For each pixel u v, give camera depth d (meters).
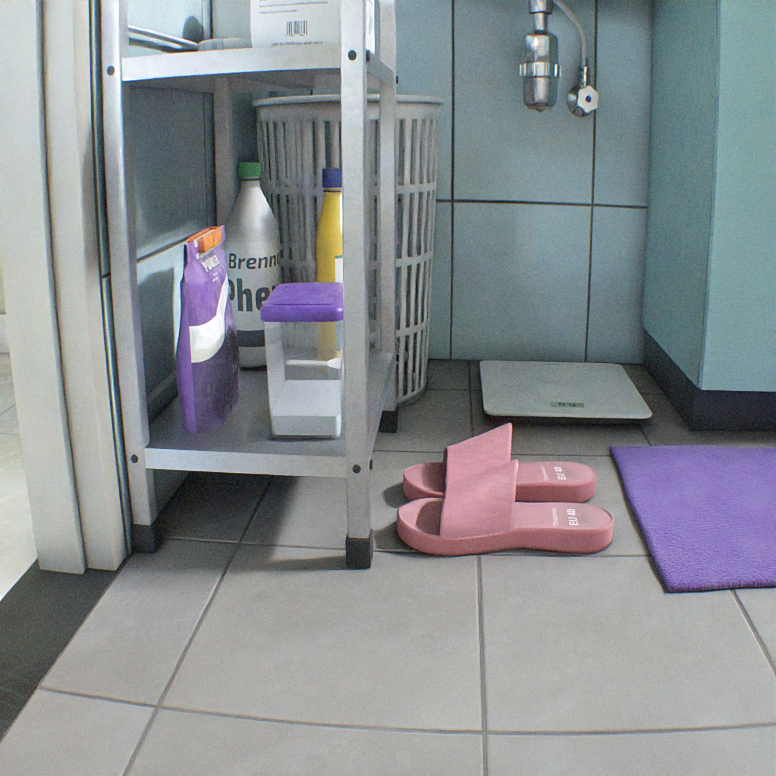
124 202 0.818
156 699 0.672
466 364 1.661
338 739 0.634
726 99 1.097
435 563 0.909
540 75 1.303
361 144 0.784
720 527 0.958
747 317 1.176
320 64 0.770
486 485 0.929
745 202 1.132
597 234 1.597
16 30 0.720
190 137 1.102
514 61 1.526
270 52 0.770
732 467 1.129
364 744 0.629
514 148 1.569
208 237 0.934
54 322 0.801
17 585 0.836
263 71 0.861
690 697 0.666
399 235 1.633
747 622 0.769
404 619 0.803
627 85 1.516
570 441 1.256
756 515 0.984
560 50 1.512
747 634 0.748
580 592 0.843
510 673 0.716
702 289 1.203
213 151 1.215
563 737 0.630
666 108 1.397
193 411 0.929
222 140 1.202
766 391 1.262
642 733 0.628
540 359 1.673
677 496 1.044
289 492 1.087
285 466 0.880
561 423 1.332
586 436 1.275
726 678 0.686
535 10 1.291
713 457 1.162
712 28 1.105
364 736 0.638
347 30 0.756
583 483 1.038
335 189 1.123
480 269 1.636
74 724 0.631
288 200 1.635
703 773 0.575
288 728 0.645
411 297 1.370
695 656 0.722
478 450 1.040
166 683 0.695
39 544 0.864
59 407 0.818
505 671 0.719
